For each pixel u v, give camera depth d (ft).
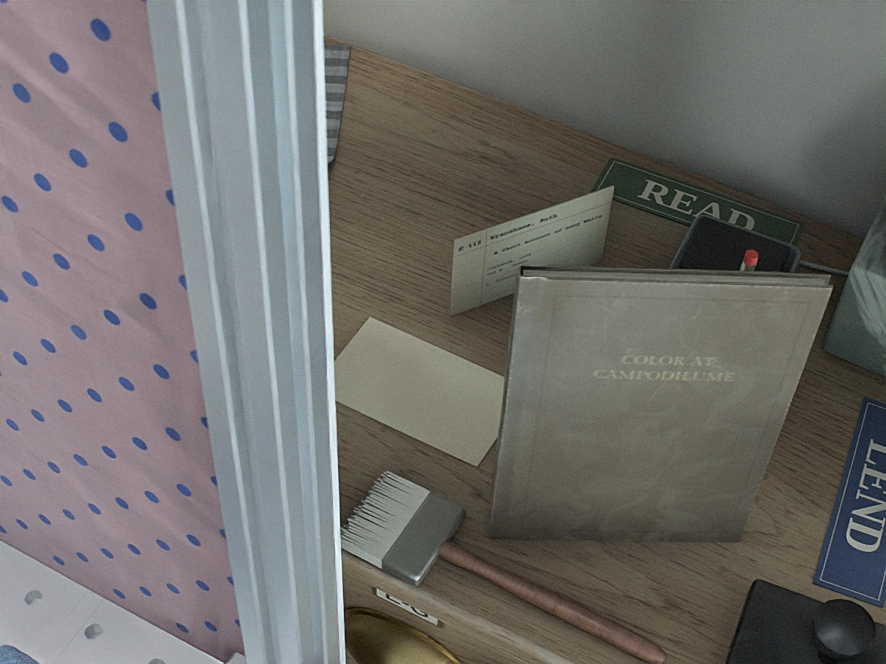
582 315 2.250
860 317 2.988
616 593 2.695
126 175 1.897
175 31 1.439
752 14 3.206
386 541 2.715
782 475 2.894
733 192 3.468
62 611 3.056
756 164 3.505
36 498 2.875
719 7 3.239
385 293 3.200
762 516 2.824
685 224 3.381
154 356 2.204
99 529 2.816
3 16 1.787
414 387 3.014
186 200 1.638
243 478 2.072
